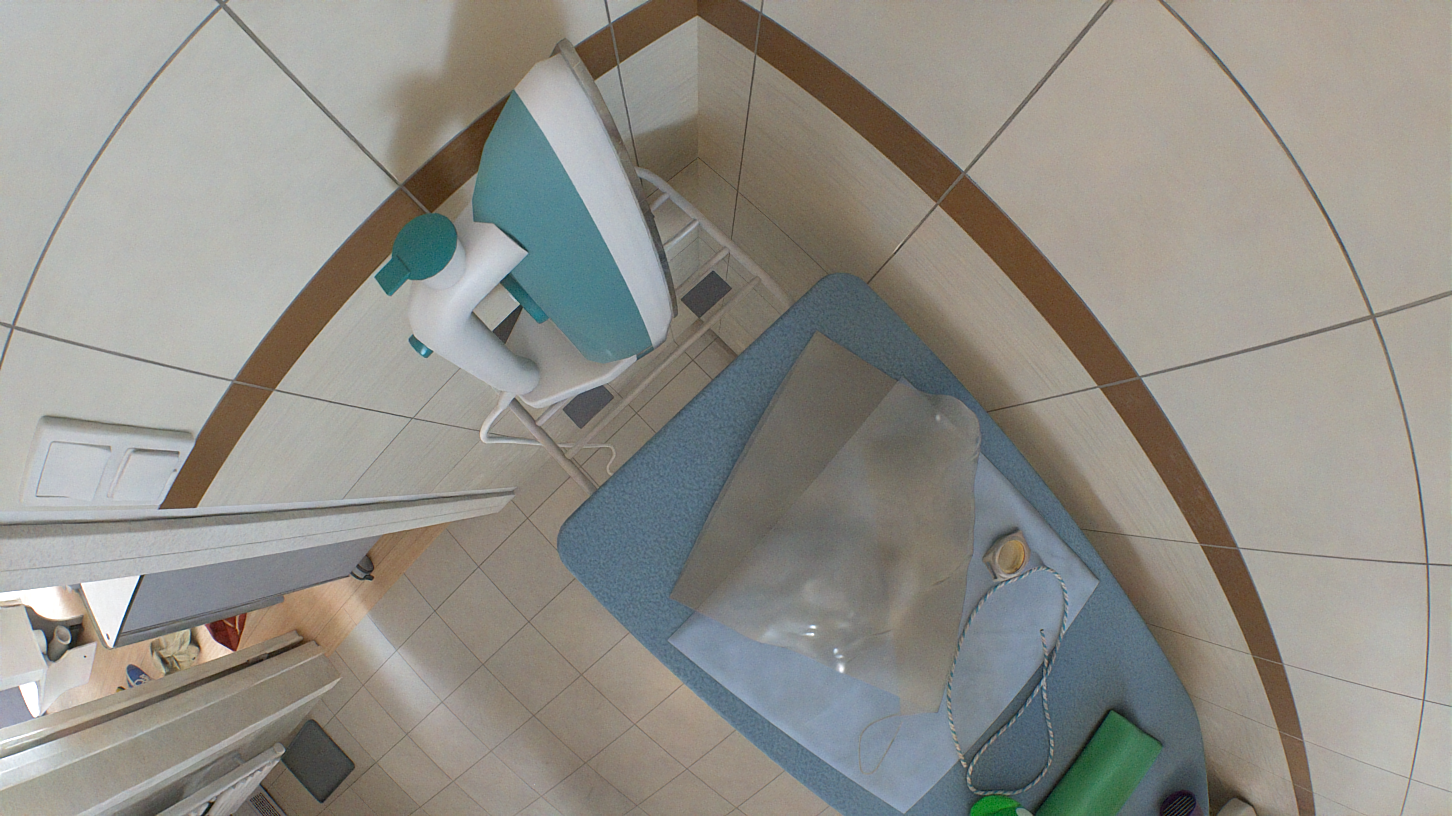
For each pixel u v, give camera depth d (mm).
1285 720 306
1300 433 192
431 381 572
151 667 1235
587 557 422
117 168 124
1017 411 497
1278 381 193
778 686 413
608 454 1346
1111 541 494
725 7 351
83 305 146
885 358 440
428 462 739
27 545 150
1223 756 498
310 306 326
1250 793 450
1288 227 138
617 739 1276
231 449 344
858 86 330
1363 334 120
